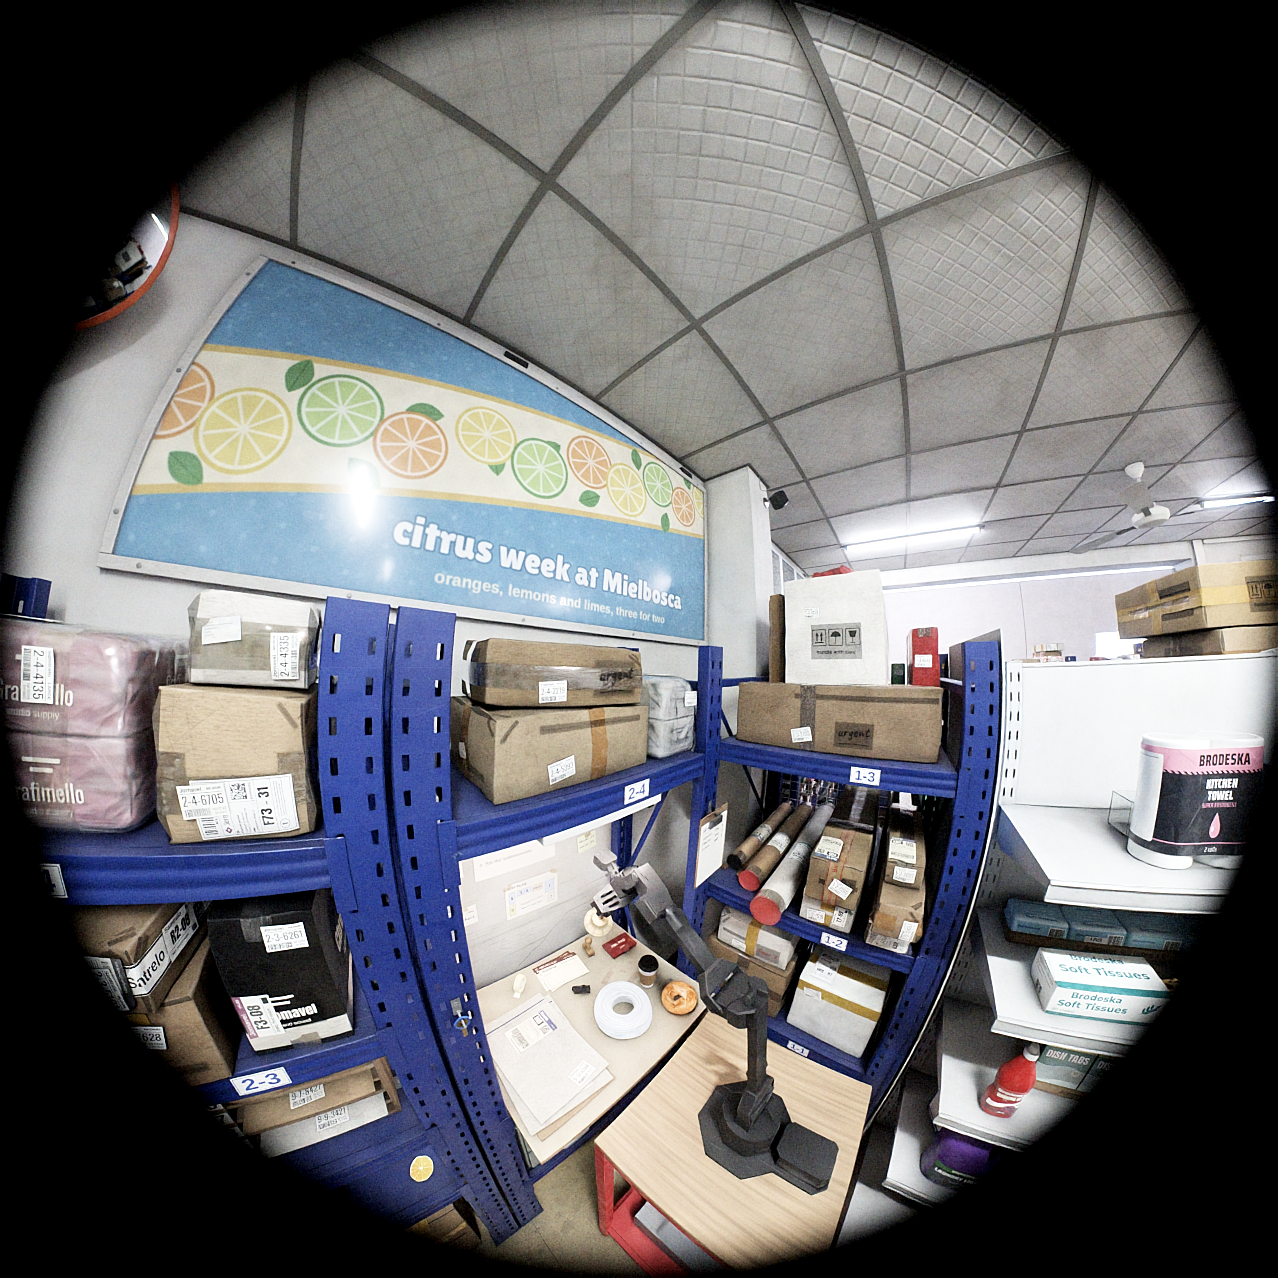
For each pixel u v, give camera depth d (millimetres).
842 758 729
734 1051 438
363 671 306
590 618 1137
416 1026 243
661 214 472
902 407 977
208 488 340
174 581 305
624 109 233
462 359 771
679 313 776
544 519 1010
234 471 378
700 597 1687
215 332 268
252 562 427
